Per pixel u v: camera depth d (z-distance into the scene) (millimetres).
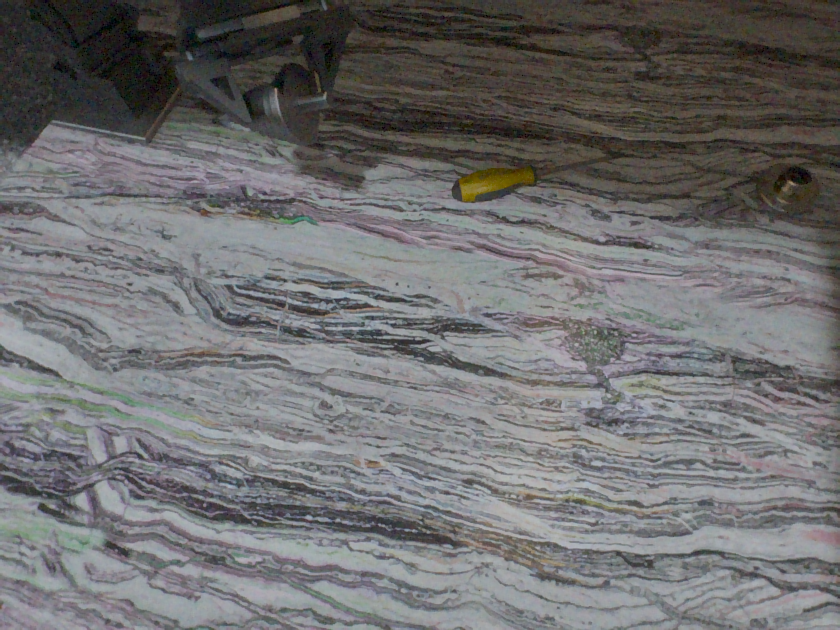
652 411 576
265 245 686
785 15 864
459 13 886
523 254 671
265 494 548
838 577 500
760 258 659
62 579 517
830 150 734
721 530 521
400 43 856
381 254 676
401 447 566
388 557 518
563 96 794
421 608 498
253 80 825
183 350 623
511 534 525
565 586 503
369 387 597
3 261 685
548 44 846
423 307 640
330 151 756
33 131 2065
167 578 515
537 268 661
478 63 830
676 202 701
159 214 713
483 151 749
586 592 500
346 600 503
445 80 815
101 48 710
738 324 620
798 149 737
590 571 508
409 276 660
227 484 553
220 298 653
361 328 630
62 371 615
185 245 689
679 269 655
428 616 495
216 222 705
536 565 512
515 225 691
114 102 755
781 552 511
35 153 768
